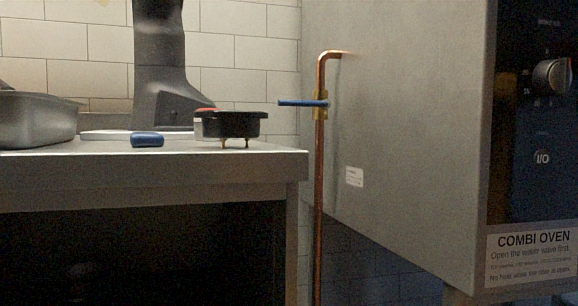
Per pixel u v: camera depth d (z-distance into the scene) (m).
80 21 1.069
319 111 0.918
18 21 1.028
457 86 0.560
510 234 0.550
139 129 0.842
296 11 1.241
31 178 0.417
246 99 1.218
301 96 1.219
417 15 0.647
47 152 0.431
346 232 1.357
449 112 0.577
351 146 0.889
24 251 1.022
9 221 0.929
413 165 0.664
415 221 0.661
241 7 1.191
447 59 0.579
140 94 0.851
